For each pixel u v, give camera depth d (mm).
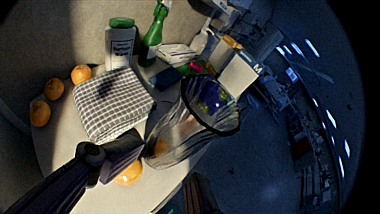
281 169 1769
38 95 183
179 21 412
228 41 399
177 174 243
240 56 330
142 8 252
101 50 292
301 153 2172
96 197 155
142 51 336
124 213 159
